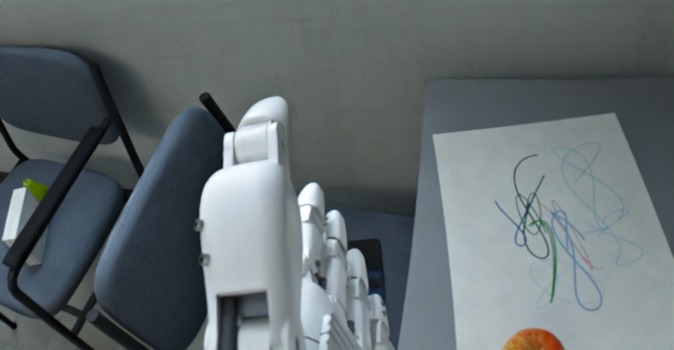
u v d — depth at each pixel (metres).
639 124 0.666
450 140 0.782
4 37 1.385
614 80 0.735
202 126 0.933
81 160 1.112
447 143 0.780
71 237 1.267
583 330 0.515
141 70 1.293
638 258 0.542
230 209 0.109
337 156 1.287
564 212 0.628
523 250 0.617
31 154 1.862
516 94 0.794
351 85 1.096
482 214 0.676
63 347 1.530
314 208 0.219
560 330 0.527
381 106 1.111
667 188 0.584
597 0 0.755
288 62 1.109
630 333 0.489
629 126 0.671
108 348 1.484
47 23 1.280
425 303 0.620
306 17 1.005
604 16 0.769
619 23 0.765
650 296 0.506
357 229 1.034
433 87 0.868
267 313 0.109
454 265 0.641
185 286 0.852
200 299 0.887
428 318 0.605
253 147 0.133
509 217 0.657
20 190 1.263
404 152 1.194
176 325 0.831
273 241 0.103
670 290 0.499
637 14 0.740
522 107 0.772
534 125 0.741
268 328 0.097
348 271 0.208
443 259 0.653
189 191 0.882
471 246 0.650
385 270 0.946
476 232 0.661
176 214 0.851
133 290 0.761
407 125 1.126
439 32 0.922
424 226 0.698
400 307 0.884
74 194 1.369
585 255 0.576
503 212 0.666
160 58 1.236
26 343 1.577
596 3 0.759
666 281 0.508
